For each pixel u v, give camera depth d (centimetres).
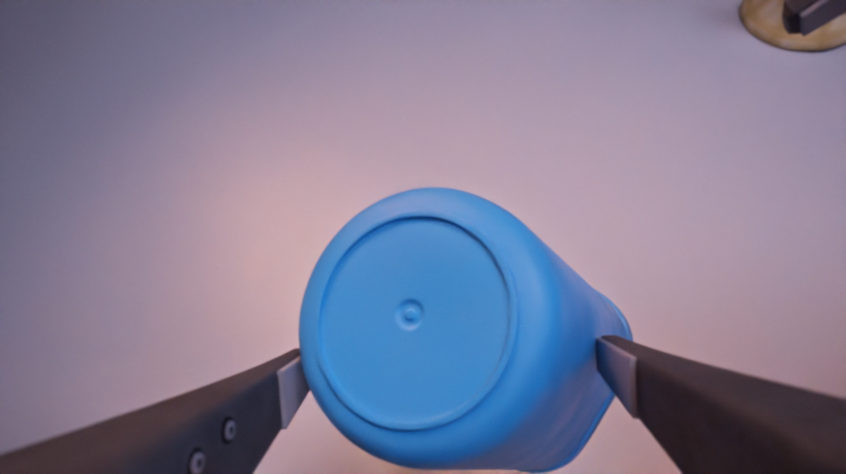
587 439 15.4
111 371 30.6
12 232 37.5
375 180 36.0
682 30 40.2
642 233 31.2
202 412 6.6
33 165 41.0
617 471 24.6
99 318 32.7
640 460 24.8
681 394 7.0
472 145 36.6
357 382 8.8
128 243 35.7
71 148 41.6
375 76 41.7
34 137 42.8
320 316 9.4
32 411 29.9
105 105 43.9
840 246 29.3
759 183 32.1
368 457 26.3
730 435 5.8
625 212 32.2
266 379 8.6
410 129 38.1
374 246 9.4
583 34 41.4
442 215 9.0
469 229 8.7
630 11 42.2
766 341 27.0
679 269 29.7
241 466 7.4
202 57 45.9
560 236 31.8
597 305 11.8
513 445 8.7
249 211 35.9
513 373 7.9
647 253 30.5
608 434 25.5
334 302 9.4
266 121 40.5
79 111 43.9
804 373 25.9
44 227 37.4
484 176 35.0
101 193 38.5
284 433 27.5
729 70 37.4
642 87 37.6
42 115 44.3
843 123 33.7
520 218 32.9
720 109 35.6
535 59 40.5
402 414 8.3
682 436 7.0
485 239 8.5
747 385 6.4
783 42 37.6
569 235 31.8
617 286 29.6
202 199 37.0
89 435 5.8
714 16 40.6
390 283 9.1
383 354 8.8
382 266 9.2
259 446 8.1
